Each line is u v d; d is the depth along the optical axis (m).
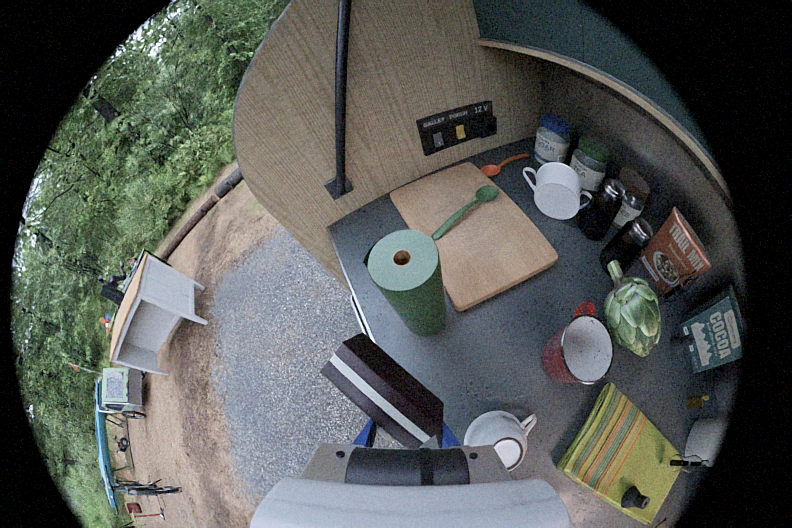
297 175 0.361
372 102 0.284
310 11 0.104
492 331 0.311
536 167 0.382
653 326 0.141
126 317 1.188
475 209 0.367
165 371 1.972
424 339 0.340
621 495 0.113
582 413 0.217
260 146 0.281
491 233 0.341
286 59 0.169
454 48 0.201
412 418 0.182
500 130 0.394
